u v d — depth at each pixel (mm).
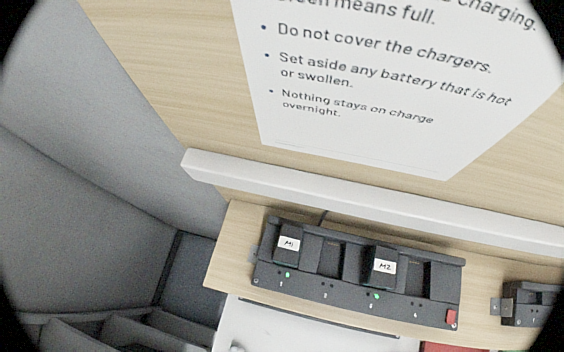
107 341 1005
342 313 433
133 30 168
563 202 222
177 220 1214
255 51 163
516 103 142
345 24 131
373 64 150
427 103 165
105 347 695
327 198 299
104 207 975
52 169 722
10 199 596
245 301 679
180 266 1606
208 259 1617
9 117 455
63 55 229
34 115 405
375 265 373
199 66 188
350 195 297
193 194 630
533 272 435
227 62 178
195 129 284
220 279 463
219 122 257
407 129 195
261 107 216
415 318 382
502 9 98
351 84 169
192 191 604
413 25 121
